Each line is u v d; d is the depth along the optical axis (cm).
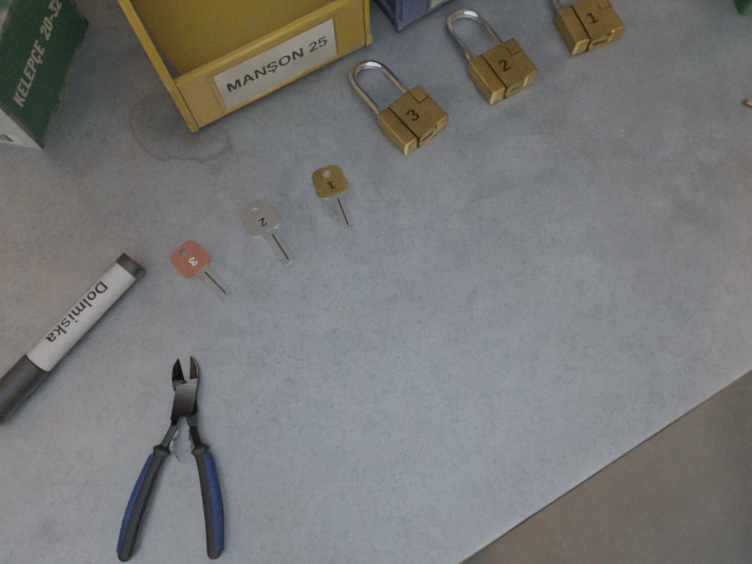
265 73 46.3
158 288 44.9
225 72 44.0
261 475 41.4
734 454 123.7
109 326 44.2
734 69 49.4
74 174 47.4
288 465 41.6
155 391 43.0
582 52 49.8
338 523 40.6
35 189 47.1
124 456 41.8
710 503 121.2
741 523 120.2
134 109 48.9
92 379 43.2
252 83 46.5
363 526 40.5
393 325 44.1
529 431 42.1
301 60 47.2
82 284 45.1
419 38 50.4
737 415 125.7
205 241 45.9
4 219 46.5
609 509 121.1
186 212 46.5
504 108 48.6
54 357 42.3
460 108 48.7
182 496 41.1
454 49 50.1
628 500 121.5
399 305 44.5
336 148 47.8
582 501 121.5
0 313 44.5
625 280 44.8
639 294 44.6
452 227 46.0
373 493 41.1
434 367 43.3
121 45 50.4
